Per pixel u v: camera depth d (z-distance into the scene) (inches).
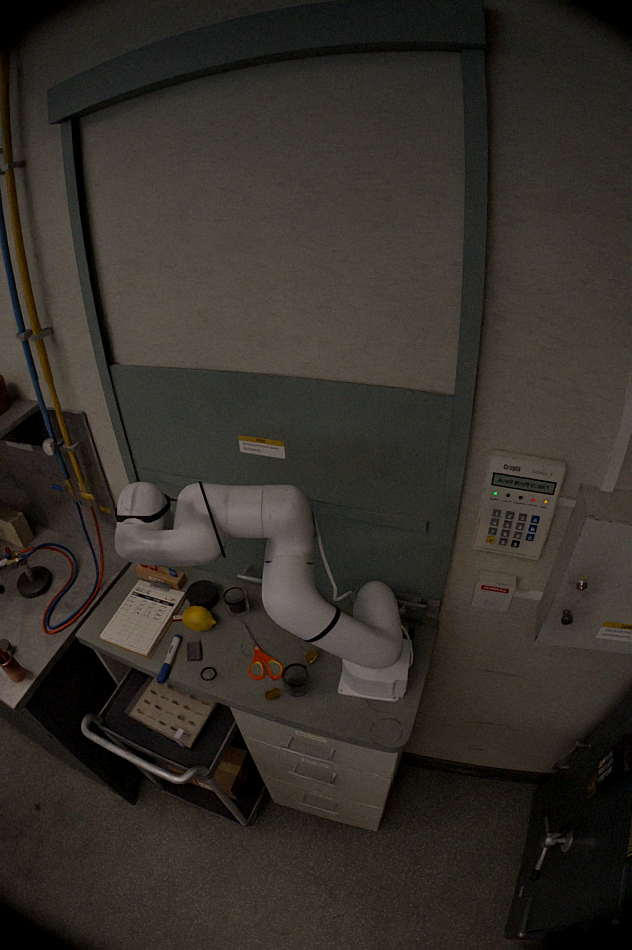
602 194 20.40
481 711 50.70
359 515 38.28
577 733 48.28
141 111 25.32
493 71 18.36
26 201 32.11
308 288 30.13
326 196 26.16
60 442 46.06
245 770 57.72
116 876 46.82
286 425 36.03
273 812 58.46
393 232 26.27
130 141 26.94
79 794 57.86
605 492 29.96
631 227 20.76
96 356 38.12
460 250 25.56
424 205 24.69
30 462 51.78
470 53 17.47
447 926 40.94
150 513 27.01
